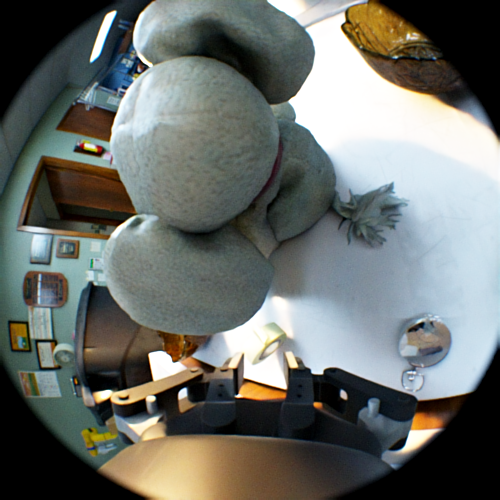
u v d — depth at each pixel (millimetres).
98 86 1182
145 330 800
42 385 746
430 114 95
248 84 61
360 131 152
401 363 106
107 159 1943
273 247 159
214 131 54
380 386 55
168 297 84
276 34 53
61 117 1459
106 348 576
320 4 154
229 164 62
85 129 1741
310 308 183
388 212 134
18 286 907
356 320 146
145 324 81
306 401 52
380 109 133
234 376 98
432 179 103
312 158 123
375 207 121
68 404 846
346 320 153
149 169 61
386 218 115
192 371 91
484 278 66
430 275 103
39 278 1088
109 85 3692
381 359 120
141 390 62
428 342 86
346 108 161
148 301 80
